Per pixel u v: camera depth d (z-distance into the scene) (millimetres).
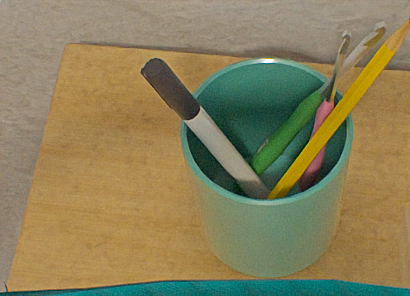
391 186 642
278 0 691
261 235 570
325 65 684
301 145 633
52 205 647
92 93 682
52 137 669
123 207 644
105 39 751
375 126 661
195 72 686
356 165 650
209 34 730
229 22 717
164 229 636
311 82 580
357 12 691
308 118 578
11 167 921
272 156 605
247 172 598
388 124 661
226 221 568
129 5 716
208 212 576
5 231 1027
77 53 697
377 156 652
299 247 589
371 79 537
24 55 780
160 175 653
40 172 658
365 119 664
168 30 733
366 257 622
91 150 663
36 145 885
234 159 585
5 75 805
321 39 719
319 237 594
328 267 620
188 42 741
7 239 1041
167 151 660
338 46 723
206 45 741
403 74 678
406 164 648
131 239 634
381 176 645
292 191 638
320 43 723
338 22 702
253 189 608
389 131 659
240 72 582
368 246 625
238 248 591
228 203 548
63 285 623
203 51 747
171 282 155
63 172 657
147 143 663
